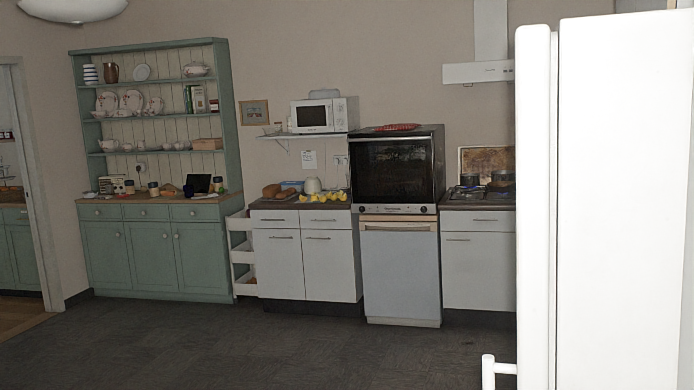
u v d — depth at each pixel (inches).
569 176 34.95
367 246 160.35
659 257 34.41
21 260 201.49
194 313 182.83
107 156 208.67
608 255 35.23
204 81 191.12
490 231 151.19
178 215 185.35
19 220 197.96
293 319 173.14
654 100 32.77
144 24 194.14
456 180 174.21
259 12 181.44
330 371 140.50
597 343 36.53
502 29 152.84
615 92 33.26
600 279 35.66
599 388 37.08
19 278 203.52
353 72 176.61
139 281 195.41
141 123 201.60
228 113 186.12
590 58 33.28
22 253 200.68
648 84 32.69
